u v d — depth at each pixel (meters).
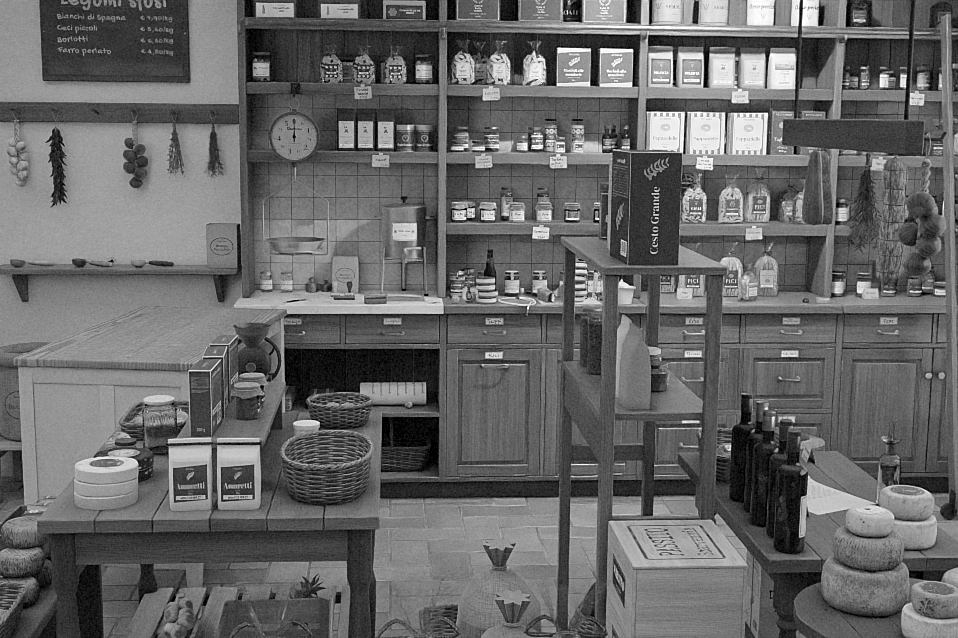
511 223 5.910
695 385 5.863
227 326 5.042
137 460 3.325
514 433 5.838
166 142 5.985
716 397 3.271
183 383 4.317
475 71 5.925
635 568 2.931
